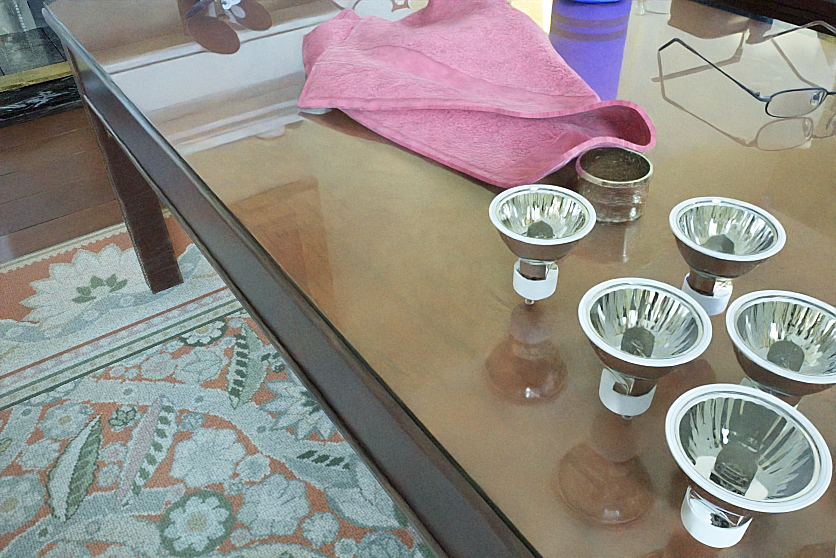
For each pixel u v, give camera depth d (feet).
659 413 1.025
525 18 1.923
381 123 1.715
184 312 3.397
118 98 1.991
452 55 1.840
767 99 1.664
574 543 0.867
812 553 0.847
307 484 2.606
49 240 3.944
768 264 1.296
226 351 3.176
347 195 1.524
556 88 1.798
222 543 2.424
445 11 2.134
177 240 3.880
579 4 2.510
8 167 4.629
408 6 2.540
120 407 2.927
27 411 2.922
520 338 1.158
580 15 2.416
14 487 2.626
